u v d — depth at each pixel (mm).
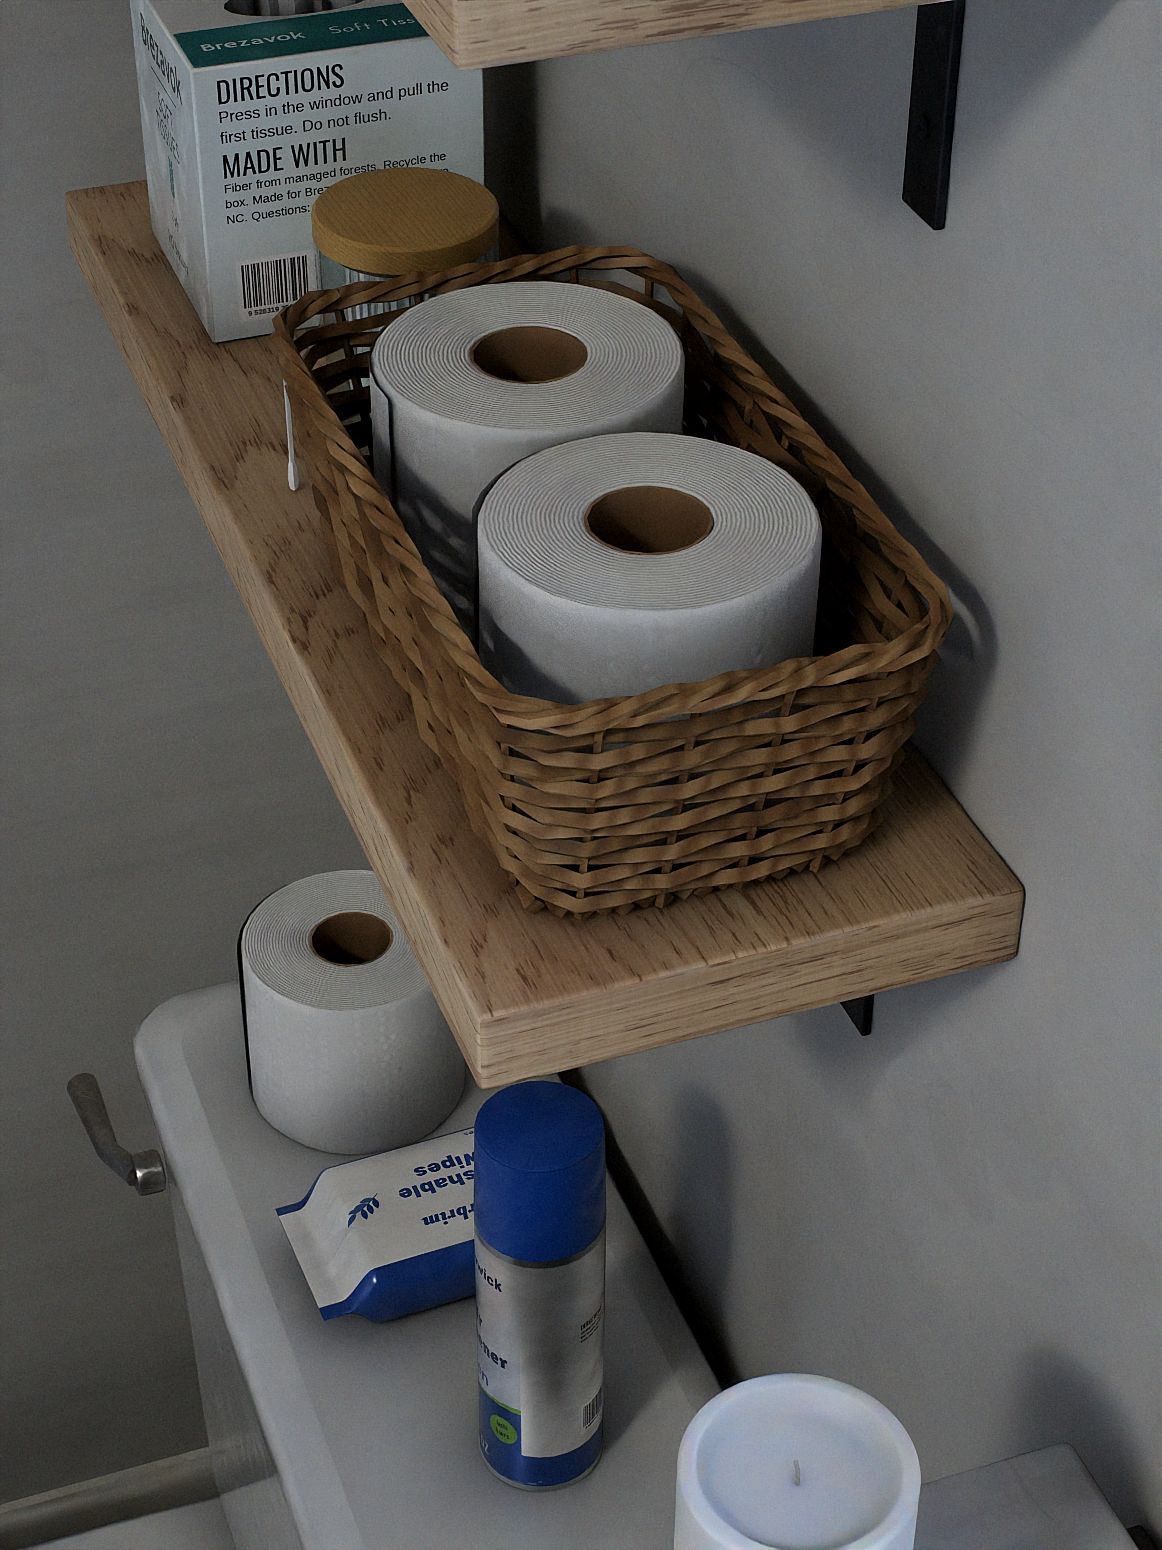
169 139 1207
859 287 948
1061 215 804
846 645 939
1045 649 870
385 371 976
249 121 1156
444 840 937
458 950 892
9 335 1475
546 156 1238
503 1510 1242
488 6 673
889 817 947
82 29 1394
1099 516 819
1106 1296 926
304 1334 1323
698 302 1030
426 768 969
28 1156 1813
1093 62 769
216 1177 1407
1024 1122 960
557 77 1202
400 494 985
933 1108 1037
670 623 859
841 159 940
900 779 964
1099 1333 938
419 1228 1323
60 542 1558
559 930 900
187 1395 1996
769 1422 802
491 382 970
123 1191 1860
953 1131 1023
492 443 947
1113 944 868
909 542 952
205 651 1634
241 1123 1436
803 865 920
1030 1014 937
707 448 935
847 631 943
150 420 1533
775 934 899
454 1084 1433
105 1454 2002
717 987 894
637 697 832
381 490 929
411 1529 1234
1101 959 878
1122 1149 892
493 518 899
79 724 1633
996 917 921
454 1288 1322
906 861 929
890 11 882
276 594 1055
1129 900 851
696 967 887
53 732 1629
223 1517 1702
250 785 1701
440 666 893
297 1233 1350
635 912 907
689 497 912
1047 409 836
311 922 1411
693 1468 781
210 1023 1496
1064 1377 973
